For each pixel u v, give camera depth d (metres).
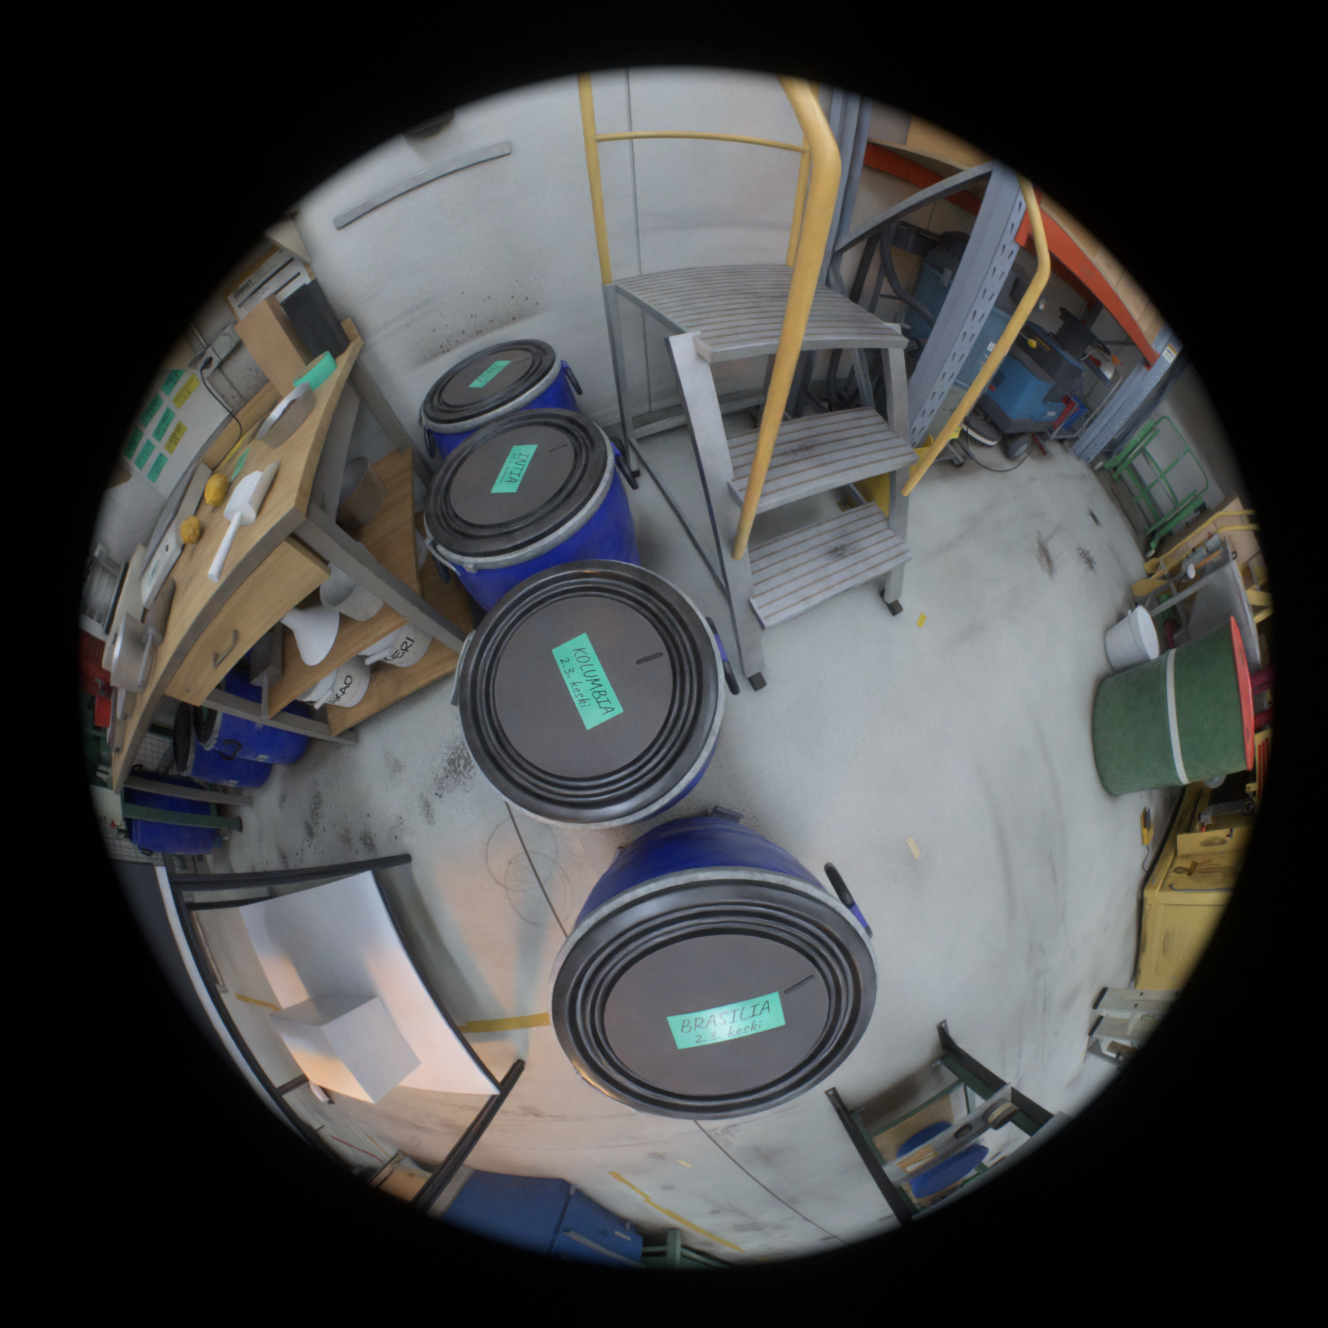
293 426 0.362
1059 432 1.437
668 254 0.684
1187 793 0.781
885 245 0.580
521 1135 0.632
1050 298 0.711
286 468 0.343
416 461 0.926
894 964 0.875
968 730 1.075
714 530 0.802
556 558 0.624
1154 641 0.870
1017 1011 0.719
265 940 0.620
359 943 0.688
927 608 1.191
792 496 0.721
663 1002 0.304
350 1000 0.579
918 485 1.346
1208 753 0.348
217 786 0.949
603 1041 0.293
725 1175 0.566
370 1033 0.499
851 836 1.003
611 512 0.668
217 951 0.645
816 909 0.325
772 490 0.717
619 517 0.707
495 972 0.886
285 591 0.414
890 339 0.557
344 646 0.696
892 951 0.890
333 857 0.958
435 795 1.040
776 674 1.134
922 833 0.994
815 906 0.326
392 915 0.753
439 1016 0.643
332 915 0.704
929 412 0.812
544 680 0.504
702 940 0.324
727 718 1.102
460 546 0.558
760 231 0.639
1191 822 0.594
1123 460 1.450
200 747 0.620
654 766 0.475
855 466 0.740
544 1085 0.748
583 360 0.970
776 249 0.714
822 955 0.316
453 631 0.867
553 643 0.517
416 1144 0.480
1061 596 1.219
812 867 0.984
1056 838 0.939
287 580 0.402
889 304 0.974
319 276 0.261
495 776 0.464
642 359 1.050
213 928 0.701
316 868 0.573
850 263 0.774
